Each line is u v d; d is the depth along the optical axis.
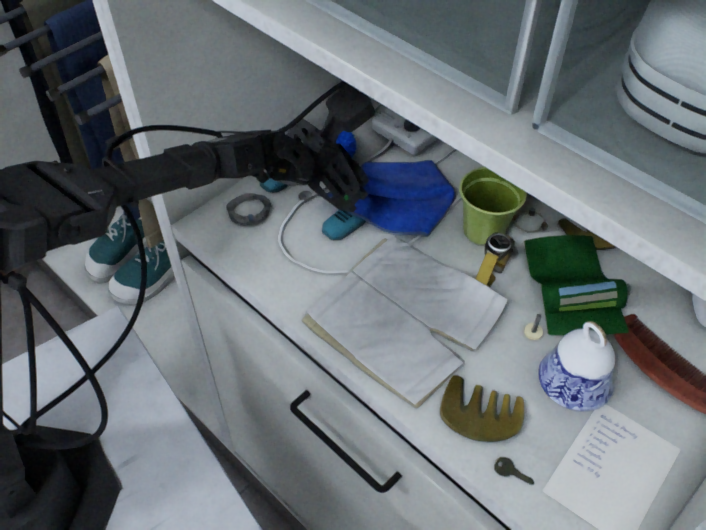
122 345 1.010
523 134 0.516
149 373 0.982
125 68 0.880
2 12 1.616
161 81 0.929
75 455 0.898
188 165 0.759
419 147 1.178
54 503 0.801
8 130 1.788
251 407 1.358
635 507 0.824
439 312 0.986
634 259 1.056
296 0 0.624
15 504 0.769
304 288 1.020
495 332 0.975
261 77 1.061
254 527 0.852
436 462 0.884
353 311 0.987
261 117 1.110
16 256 0.603
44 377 0.977
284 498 1.595
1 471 0.721
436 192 1.109
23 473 0.743
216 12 0.932
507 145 0.509
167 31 0.893
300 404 1.135
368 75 0.558
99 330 1.026
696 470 0.854
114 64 0.897
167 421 0.937
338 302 0.996
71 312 2.095
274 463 1.478
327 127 0.915
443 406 0.895
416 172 1.159
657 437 0.879
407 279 1.022
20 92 1.755
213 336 1.269
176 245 1.131
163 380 0.975
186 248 1.153
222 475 0.892
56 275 2.073
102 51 1.515
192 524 0.854
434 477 0.930
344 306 0.992
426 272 1.030
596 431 0.883
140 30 0.863
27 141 1.845
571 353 0.868
